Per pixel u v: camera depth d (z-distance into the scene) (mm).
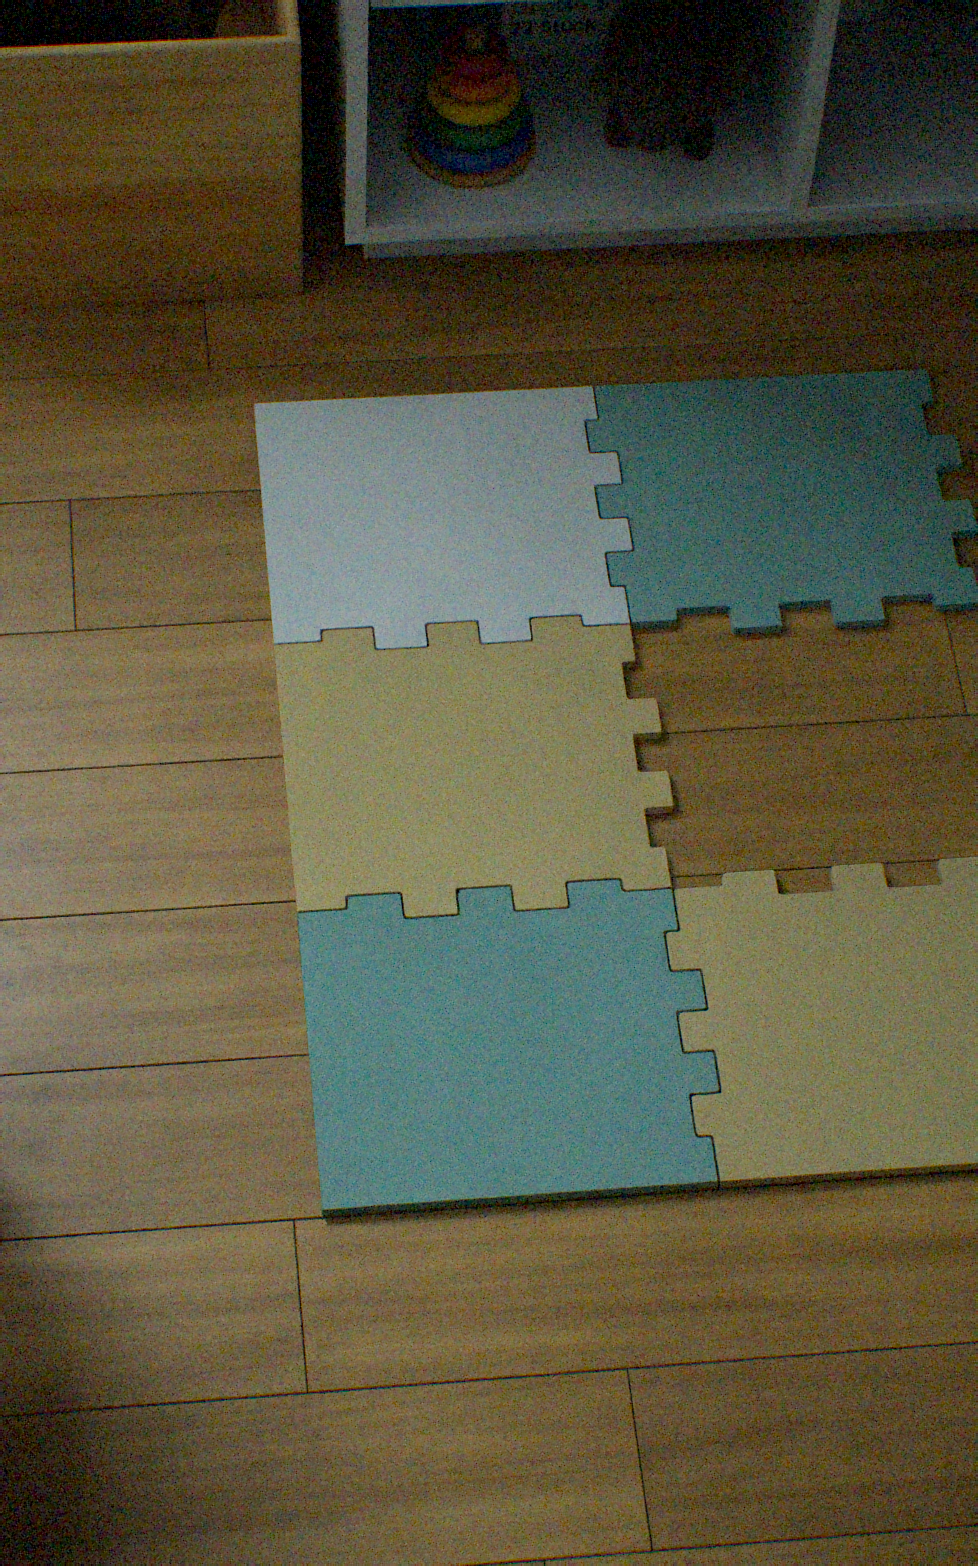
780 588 2925
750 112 3149
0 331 3071
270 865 2760
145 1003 2683
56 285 3065
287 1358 2517
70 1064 2650
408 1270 2561
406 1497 2459
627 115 2989
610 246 3156
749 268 3147
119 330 3077
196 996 2688
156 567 2927
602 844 2770
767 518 2968
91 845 2764
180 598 2909
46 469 2983
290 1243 2570
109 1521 2441
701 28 3035
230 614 2901
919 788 2825
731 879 2756
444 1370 2516
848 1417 2506
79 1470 2462
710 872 2771
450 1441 2484
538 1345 2530
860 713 2866
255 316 3092
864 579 2934
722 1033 2674
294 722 2828
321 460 2987
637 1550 2443
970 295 3137
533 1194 2589
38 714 2836
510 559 2932
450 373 3062
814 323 3111
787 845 2788
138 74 2872
